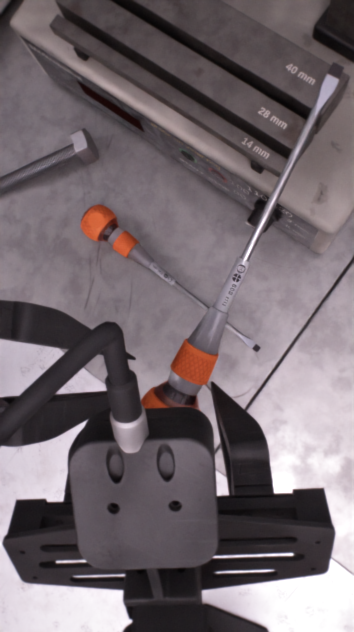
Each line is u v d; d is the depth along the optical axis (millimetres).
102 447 170
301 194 497
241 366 600
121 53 515
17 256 648
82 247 638
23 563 256
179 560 178
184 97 490
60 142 656
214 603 720
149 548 177
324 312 593
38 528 253
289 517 257
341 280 594
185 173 630
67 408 283
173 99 492
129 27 489
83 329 291
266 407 592
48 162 630
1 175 662
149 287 623
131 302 624
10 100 670
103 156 646
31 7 554
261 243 610
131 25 489
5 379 791
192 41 477
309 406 586
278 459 584
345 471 574
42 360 786
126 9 504
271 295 603
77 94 636
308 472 579
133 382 156
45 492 766
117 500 174
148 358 615
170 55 481
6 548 248
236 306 607
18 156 661
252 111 466
